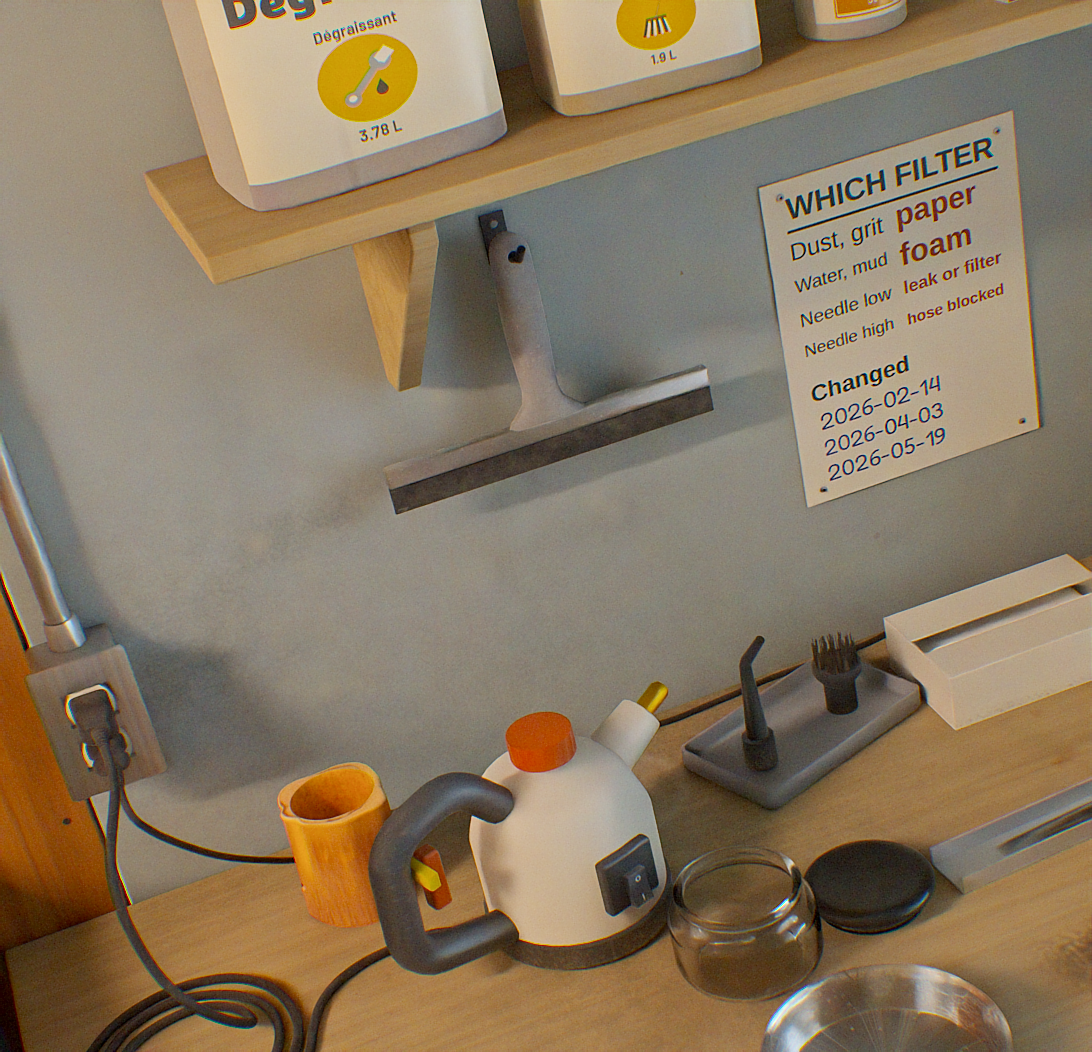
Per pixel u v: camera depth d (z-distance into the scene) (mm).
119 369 1366
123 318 1352
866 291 1541
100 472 1393
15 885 1510
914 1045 1252
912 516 1652
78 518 1402
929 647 1597
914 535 1661
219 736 1516
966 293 1574
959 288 1569
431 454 1438
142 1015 1419
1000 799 1464
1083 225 1588
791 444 1581
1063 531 1715
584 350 1483
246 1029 1396
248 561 1462
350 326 1411
